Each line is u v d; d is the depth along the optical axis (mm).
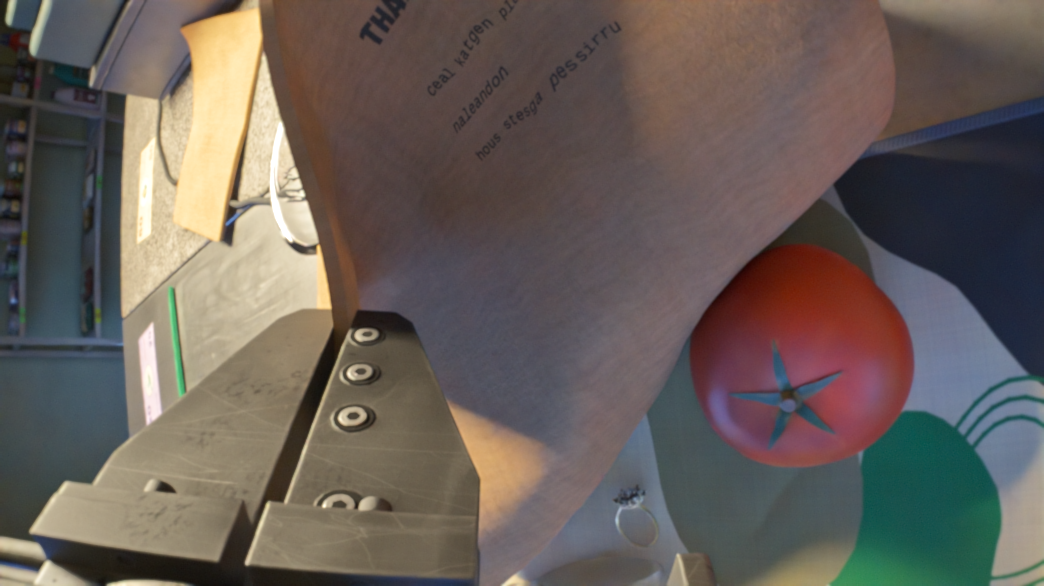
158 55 610
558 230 165
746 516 217
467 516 99
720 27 133
